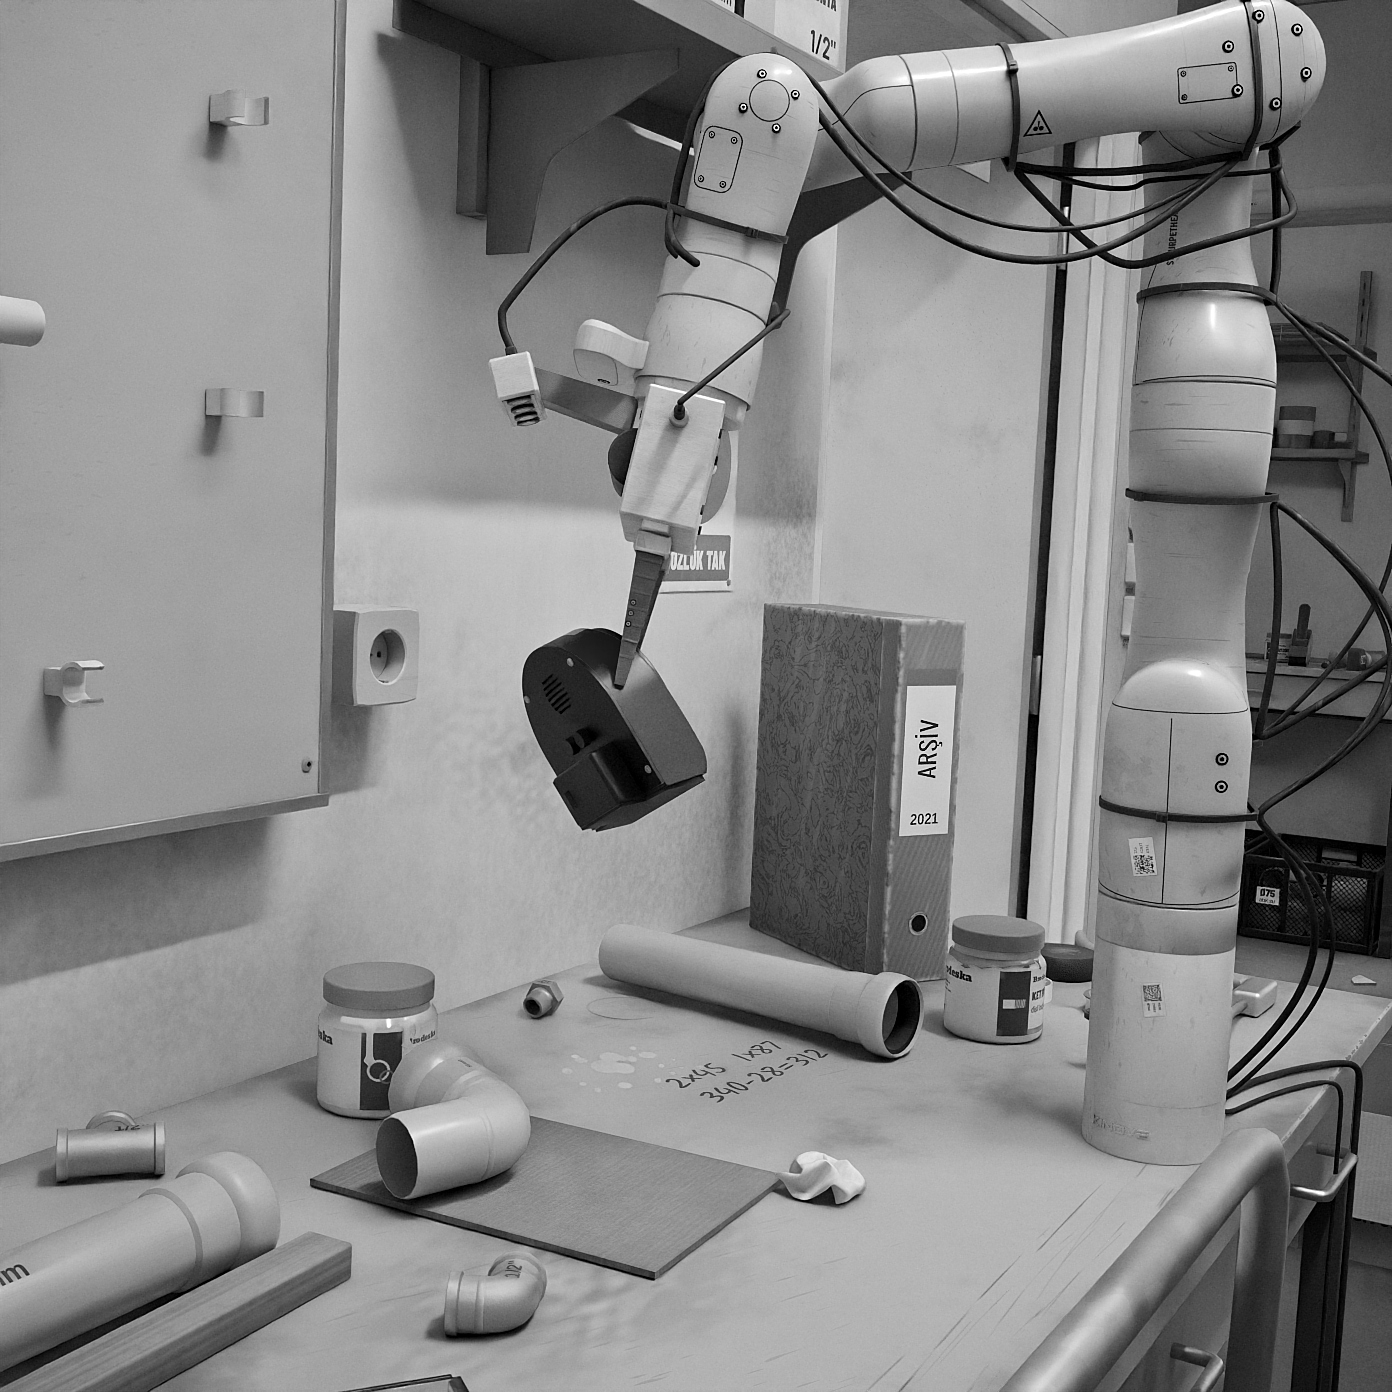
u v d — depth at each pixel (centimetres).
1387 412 558.0
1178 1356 105.3
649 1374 83.4
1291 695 527.5
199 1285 90.8
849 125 105.2
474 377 139.7
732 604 179.0
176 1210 87.8
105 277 102.0
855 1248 99.0
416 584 135.8
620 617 161.1
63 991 109.8
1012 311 285.4
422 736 138.0
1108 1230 103.1
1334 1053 141.3
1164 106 107.0
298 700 118.9
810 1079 128.9
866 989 133.8
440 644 138.9
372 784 133.4
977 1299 93.1
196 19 106.2
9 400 97.1
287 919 126.6
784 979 139.2
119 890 113.0
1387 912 517.2
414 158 131.3
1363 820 569.5
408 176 130.9
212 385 109.8
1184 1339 108.4
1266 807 111.7
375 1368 82.8
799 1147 114.7
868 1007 132.8
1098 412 283.8
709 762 177.7
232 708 113.7
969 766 294.2
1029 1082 130.4
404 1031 116.1
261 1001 125.0
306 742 119.9
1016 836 292.6
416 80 130.7
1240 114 107.5
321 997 130.5
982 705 292.3
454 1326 85.5
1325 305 565.7
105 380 102.7
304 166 115.0
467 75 134.6
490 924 147.9
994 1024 139.3
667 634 168.5
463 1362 83.8
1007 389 286.6
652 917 170.7
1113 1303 67.9
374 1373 82.3
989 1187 109.1
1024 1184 109.9
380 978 118.3
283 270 114.2
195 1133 112.6
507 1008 144.1
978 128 106.9
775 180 103.9
